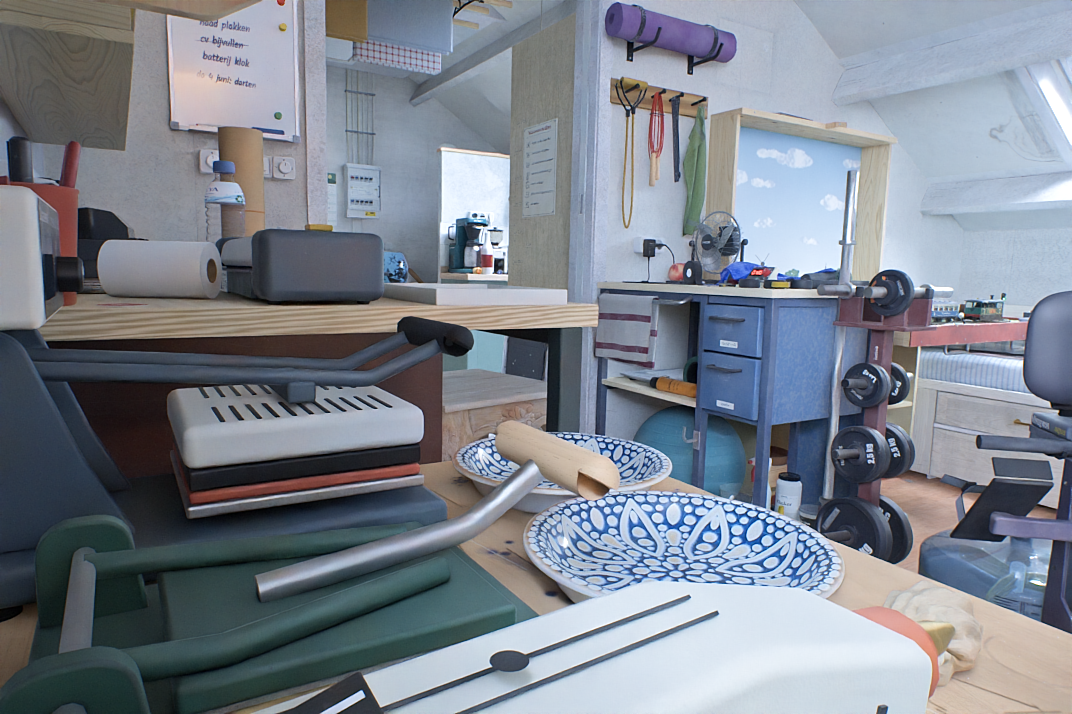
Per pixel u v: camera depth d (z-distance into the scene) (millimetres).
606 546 498
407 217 5799
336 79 5376
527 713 98
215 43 1940
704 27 2678
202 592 321
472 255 4760
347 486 481
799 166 3226
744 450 2594
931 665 140
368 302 739
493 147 6124
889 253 3668
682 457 2446
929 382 3272
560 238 2997
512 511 582
